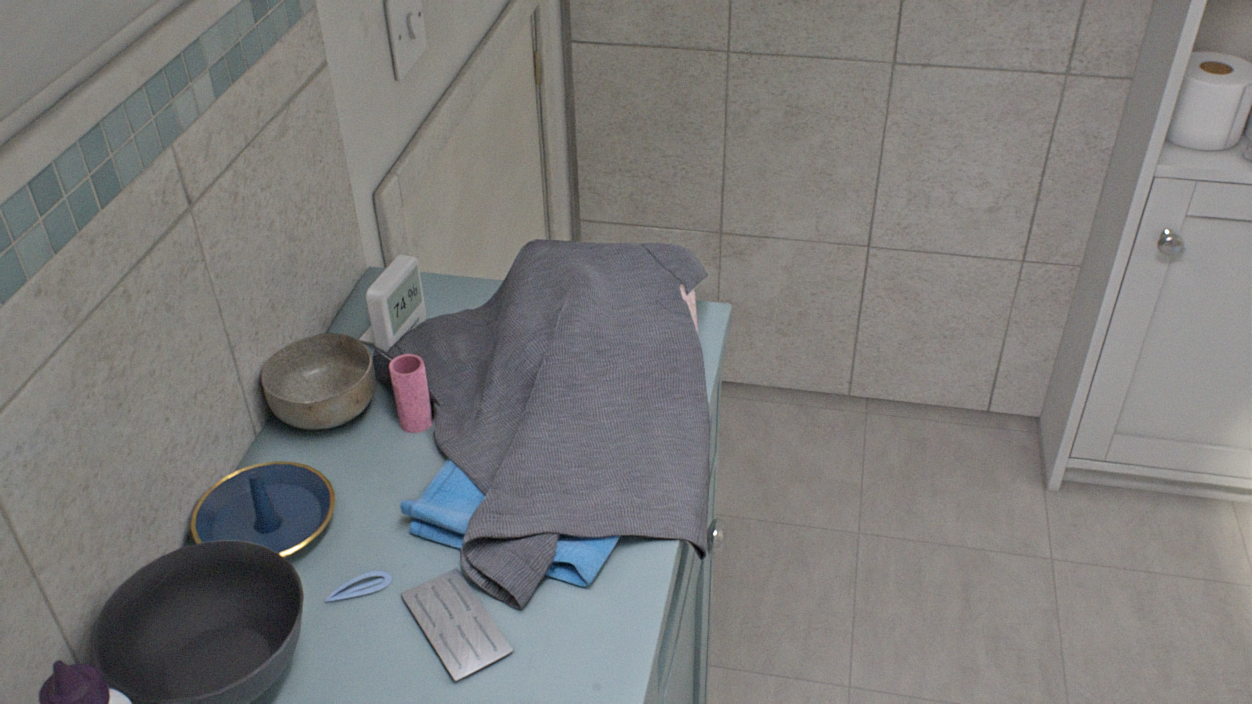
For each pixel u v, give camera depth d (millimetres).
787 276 2063
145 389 813
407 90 1250
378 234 1215
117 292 769
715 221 2023
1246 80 1583
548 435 938
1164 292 1735
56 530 734
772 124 1889
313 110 1019
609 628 817
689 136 1931
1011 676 1708
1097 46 1711
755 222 2008
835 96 1838
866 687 1697
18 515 697
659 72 1871
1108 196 1793
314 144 1028
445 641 803
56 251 704
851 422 2144
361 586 847
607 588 845
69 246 716
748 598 1828
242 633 813
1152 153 1597
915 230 1956
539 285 1030
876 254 2000
